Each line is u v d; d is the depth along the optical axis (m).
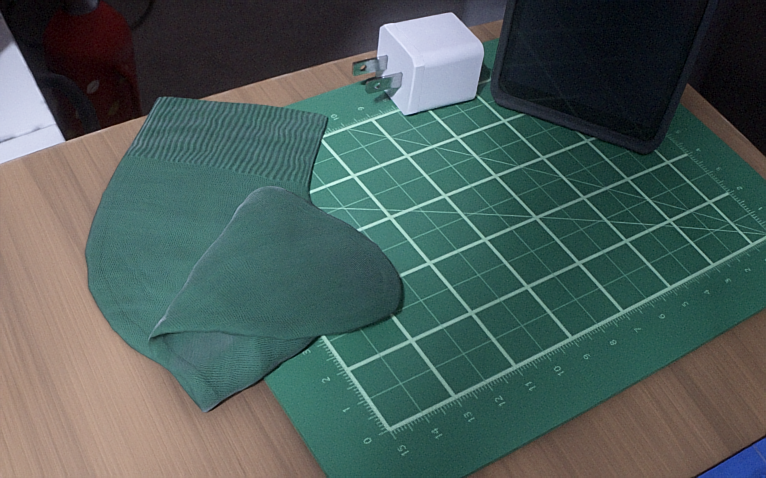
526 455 0.265
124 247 0.317
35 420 0.284
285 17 1.638
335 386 0.280
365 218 0.318
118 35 1.167
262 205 0.307
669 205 0.315
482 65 0.365
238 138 0.342
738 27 1.594
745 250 0.301
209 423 0.279
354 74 0.345
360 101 0.355
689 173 0.324
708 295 0.291
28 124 0.410
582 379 0.275
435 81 0.333
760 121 1.427
